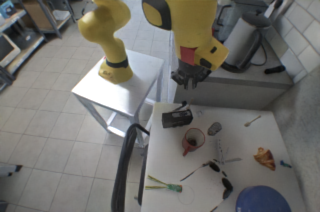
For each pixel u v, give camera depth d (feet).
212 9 0.742
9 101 5.017
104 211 3.306
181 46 0.976
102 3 1.694
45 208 3.260
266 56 2.276
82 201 3.403
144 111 4.958
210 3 0.705
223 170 1.759
